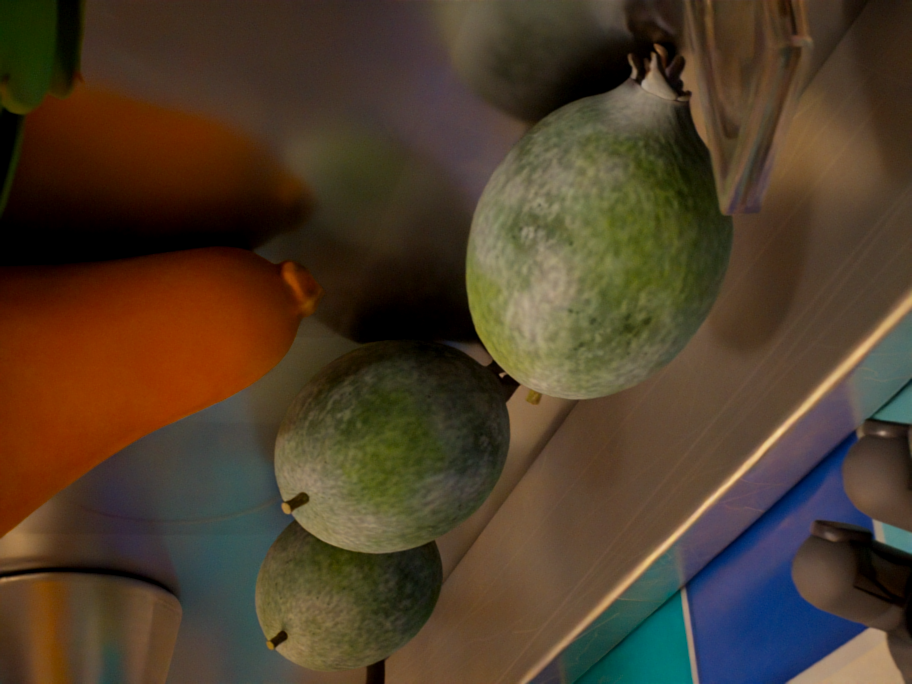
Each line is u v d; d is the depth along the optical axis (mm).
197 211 382
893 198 318
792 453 374
